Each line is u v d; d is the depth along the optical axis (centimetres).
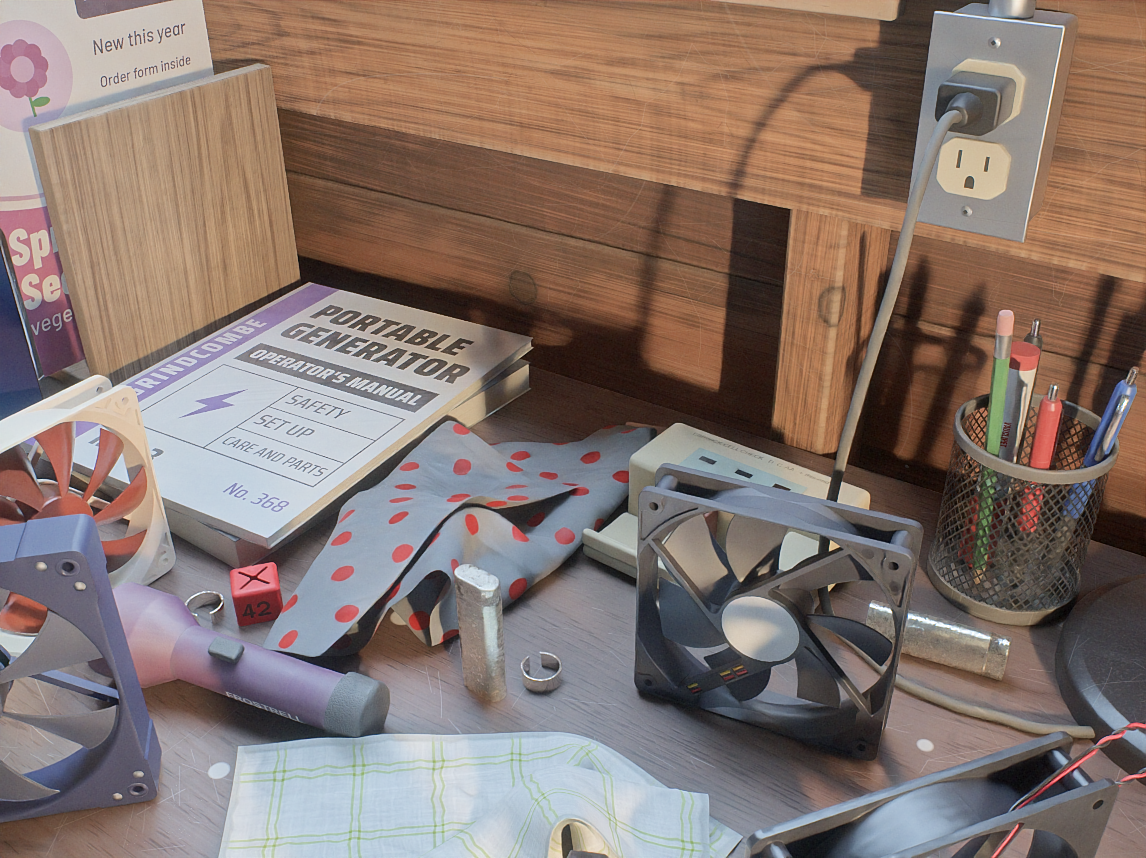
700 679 53.3
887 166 63.2
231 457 68.6
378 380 77.0
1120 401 53.7
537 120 75.3
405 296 103.3
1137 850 46.8
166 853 47.2
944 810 34.1
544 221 90.2
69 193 73.6
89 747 49.2
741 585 50.4
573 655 57.7
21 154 75.2
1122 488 73.0
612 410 79.1
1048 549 59.8
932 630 55.7
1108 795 34.9
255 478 66.6
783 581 48.4
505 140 77.6
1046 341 71.5
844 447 53.2
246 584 61.3
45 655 45.0
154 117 77.4
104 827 48.3
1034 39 51.3
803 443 74.8
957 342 75.1
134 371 82.1
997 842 34.0
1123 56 54.0
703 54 66.5
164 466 67.8
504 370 79.7
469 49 75.8
